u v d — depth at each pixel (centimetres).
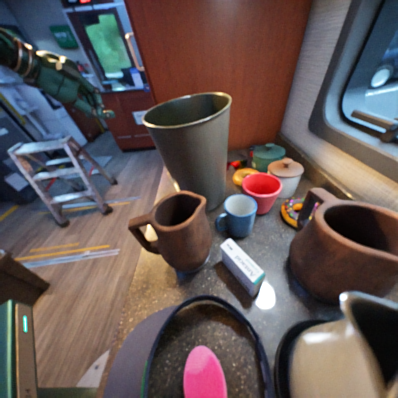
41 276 145.4
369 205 26.9
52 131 327.5
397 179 34.8
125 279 132.5
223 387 24.9
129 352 28.2
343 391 14.4
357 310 15.6
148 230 50.1
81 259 151.9
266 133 79.3
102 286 131.3
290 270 37.0
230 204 44.9
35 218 201.9
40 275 146.2
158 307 34.7
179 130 30.5
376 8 39.8
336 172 49.5
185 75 63.2
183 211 38.8
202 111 51.1
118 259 146.4
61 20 311.3
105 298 124.6
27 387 40.6
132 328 33.0
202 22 55.4
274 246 41.5
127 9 55.2
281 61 62.7
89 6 209.6
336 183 47.8
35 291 130.1
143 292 37.2
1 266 110.4
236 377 27.0
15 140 276.0
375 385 11.8
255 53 60.7
